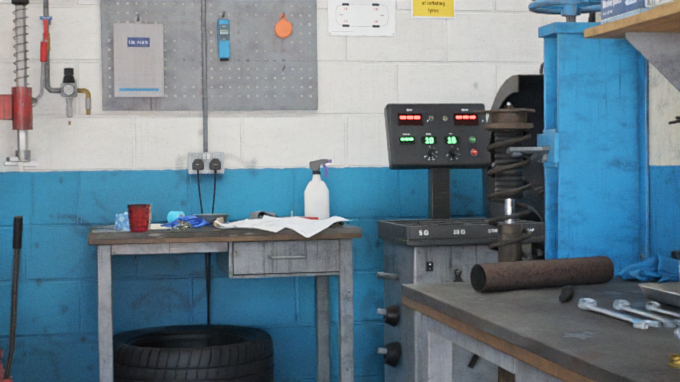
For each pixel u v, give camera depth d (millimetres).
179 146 4598
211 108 4600
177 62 4569
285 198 4689
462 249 4042
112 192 4548
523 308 1771
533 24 4892
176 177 4598
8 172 4469
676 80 2121
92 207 4534
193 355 3964
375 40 4753
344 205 4740
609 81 2459
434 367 2091
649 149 2445
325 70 4712
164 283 4596
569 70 2440
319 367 4619
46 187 4496
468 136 4475
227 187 4640
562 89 2437
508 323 1608
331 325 4741
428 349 2089
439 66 4811
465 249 4045
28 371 4496
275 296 4689
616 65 2461
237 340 4430
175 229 4097
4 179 4463
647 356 1322
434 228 3968
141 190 4571
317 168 4567
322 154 4717
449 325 1847
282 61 4655
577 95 2445
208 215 4415
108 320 3965
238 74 4619
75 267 4525
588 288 2039
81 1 4508
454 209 4836
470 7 4834
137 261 4575
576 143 2446
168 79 4563
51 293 4508
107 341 3966
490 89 4859
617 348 1381
